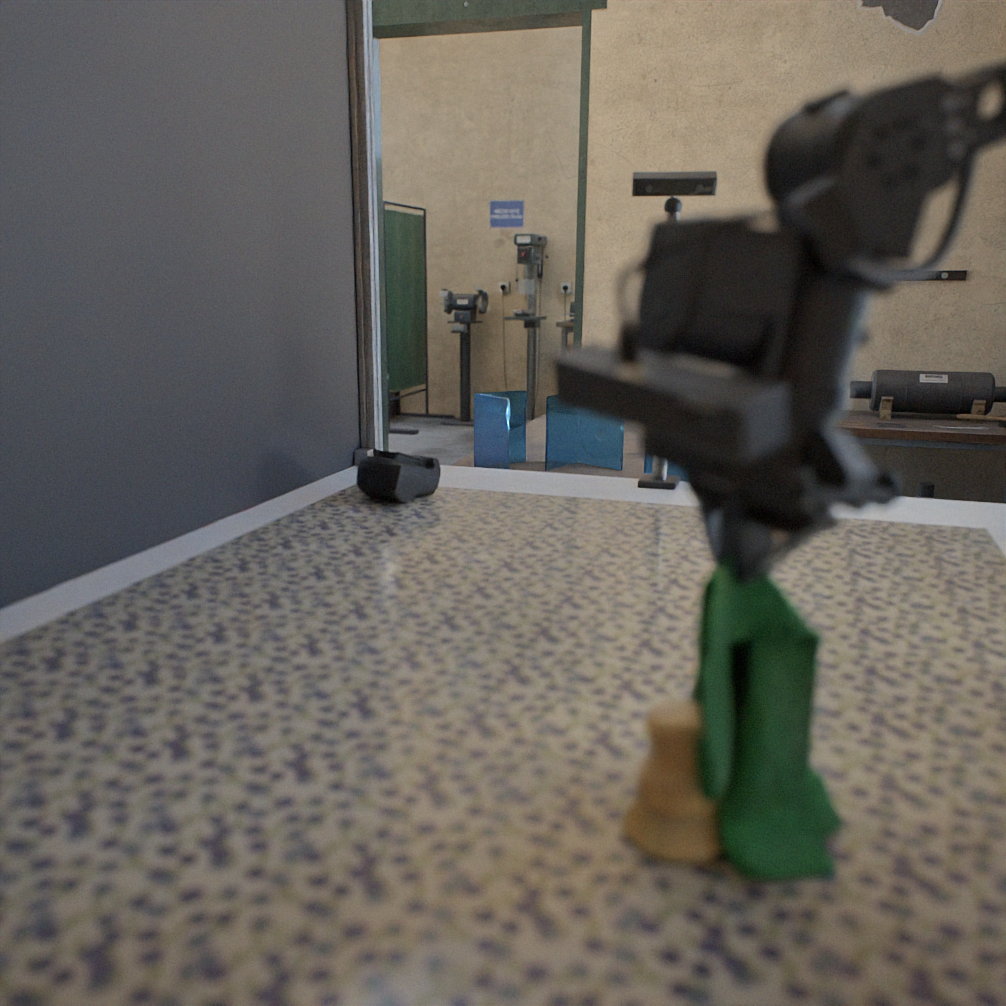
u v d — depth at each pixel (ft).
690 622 3.034
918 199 1.536
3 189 3.004
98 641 2.843
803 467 1.619
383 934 1.594
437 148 25.737
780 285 1.510
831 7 12.521
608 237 13.968
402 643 2.840
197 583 3.376
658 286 1.569
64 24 3.195
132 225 3.569
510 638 2.886
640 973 1.512
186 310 3.911
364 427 5.523
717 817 1.853
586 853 1.818
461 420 26.338
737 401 1.318
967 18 12.135
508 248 25.800
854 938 1.599
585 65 13.515
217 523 4.199
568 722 2.347
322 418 5.088
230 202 4.147
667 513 4.431
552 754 2.190
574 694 2.504
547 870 1.766
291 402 4.766
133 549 3.713
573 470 7.165
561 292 25.512
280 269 4.573
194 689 2.519
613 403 1.502
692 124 13.303
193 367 3.983
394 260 24.299
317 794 2.016
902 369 13.250
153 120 3.640
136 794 2.015
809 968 1.529
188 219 3.881
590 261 14.119
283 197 4.552
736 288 1.486
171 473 3.899
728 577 1.702
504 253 25.861
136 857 1.801
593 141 13.726
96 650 2.775
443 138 25.630
